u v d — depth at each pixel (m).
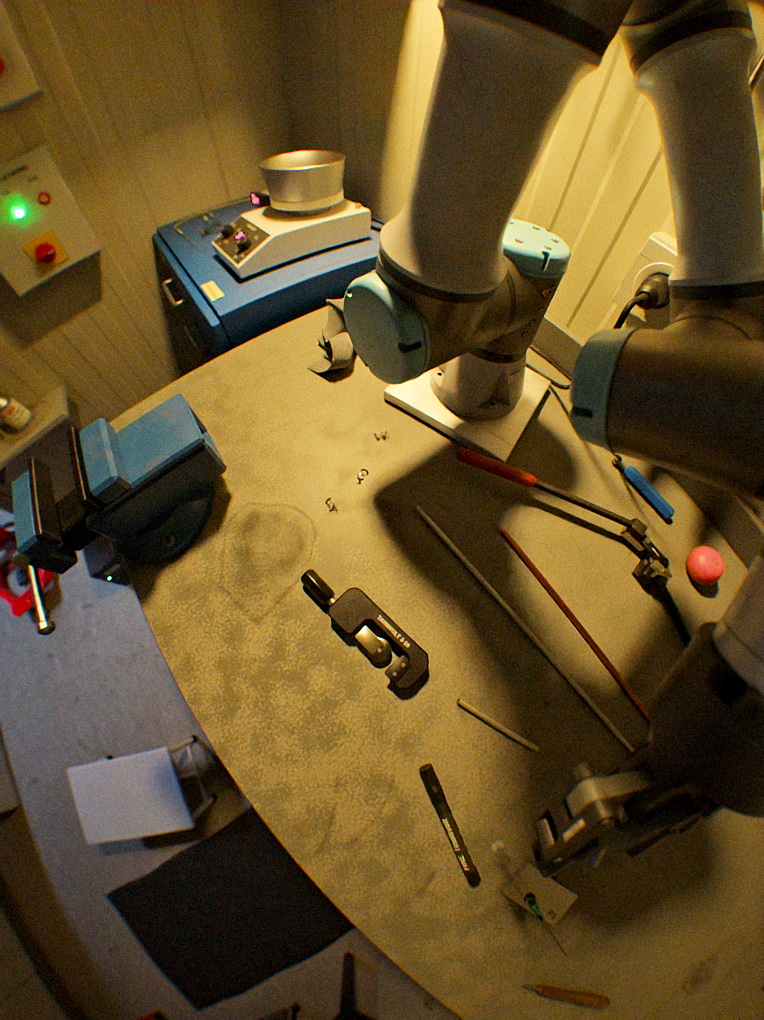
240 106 0.449
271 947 0.585
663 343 0.100
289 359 0.437
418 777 0.243
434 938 0.172
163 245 0.541
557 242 0.226
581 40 0.052
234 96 0.424
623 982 0.132
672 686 0.102
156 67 0.296
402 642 0.279
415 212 0.144
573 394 0.133
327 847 0.209
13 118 0.212
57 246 0.401
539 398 0.414
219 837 0.753
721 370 0.081
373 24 0.260
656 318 0.279
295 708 0.263
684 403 0.093
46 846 0.601
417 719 0.266
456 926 0.178
